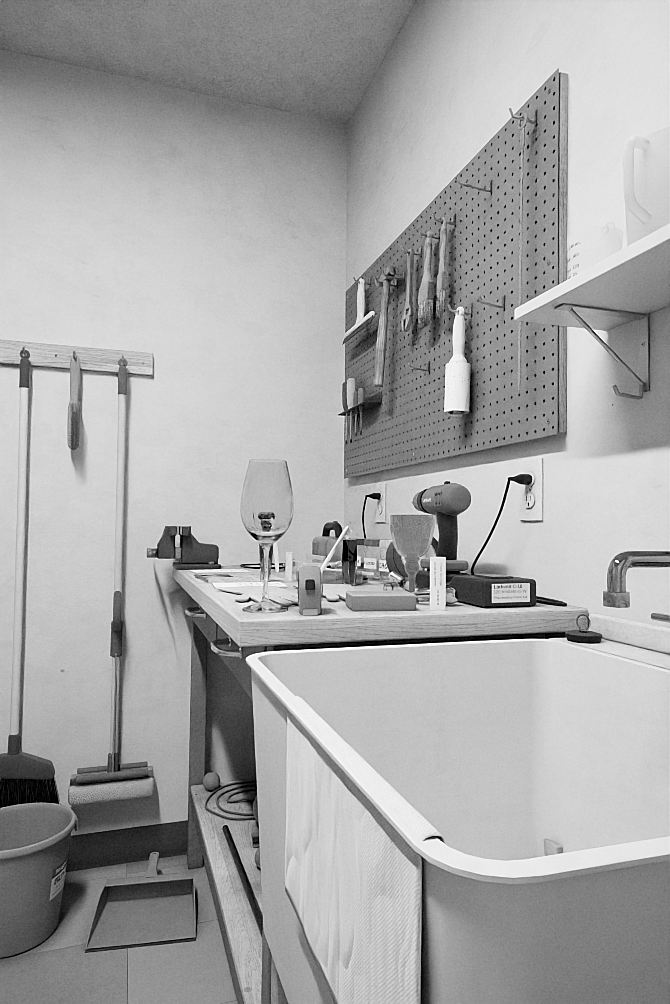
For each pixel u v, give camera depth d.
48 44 1.968
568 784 0.936
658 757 0.789
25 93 2.006
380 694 0.911
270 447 2.204
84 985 1.492
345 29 1.891
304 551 2.229
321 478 2.256
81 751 1.996
